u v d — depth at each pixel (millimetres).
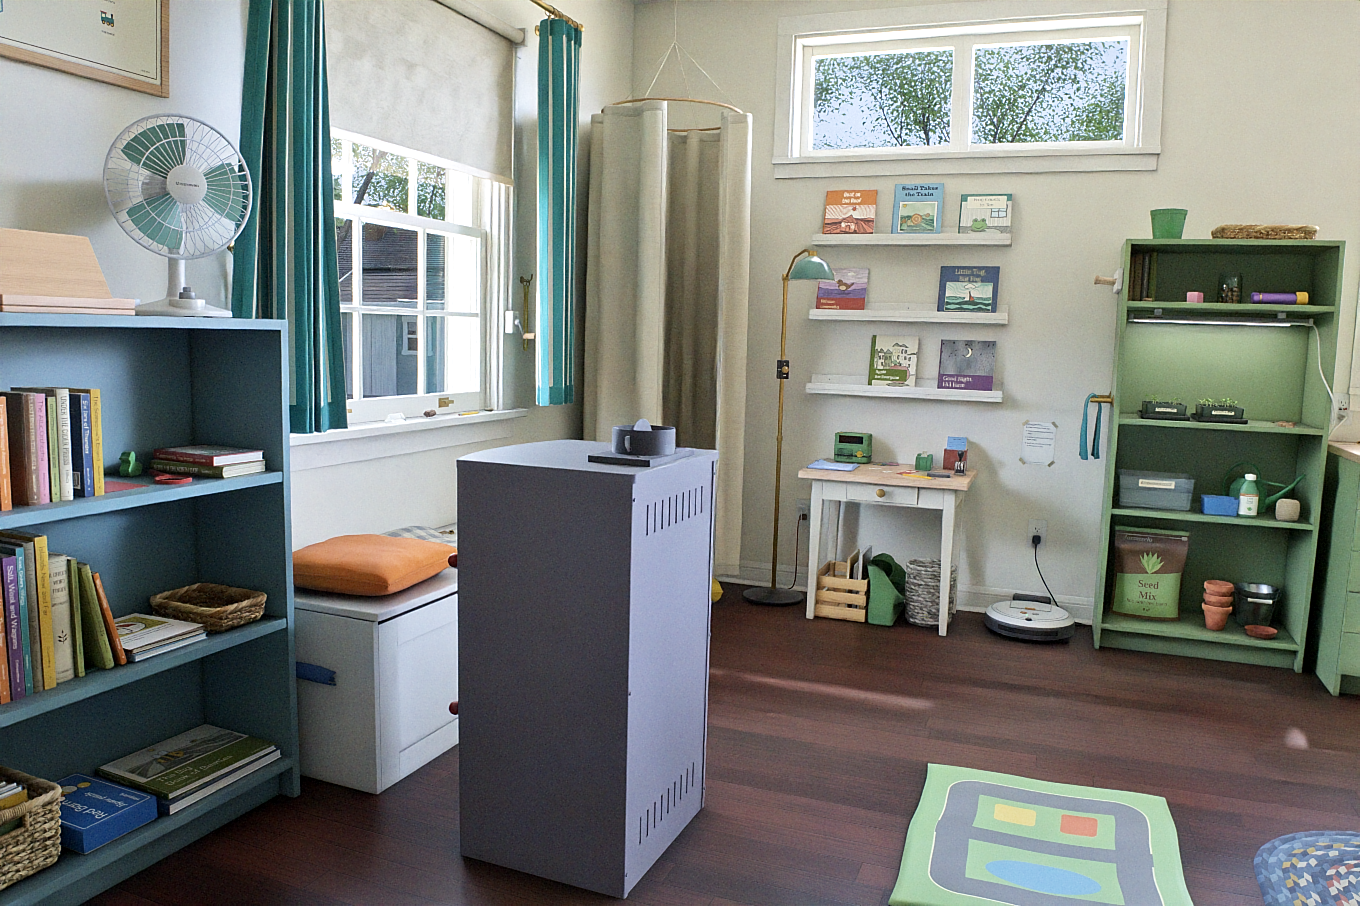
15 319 1583
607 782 1904
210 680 2348
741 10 4213
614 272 3853
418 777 2422
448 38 3081
